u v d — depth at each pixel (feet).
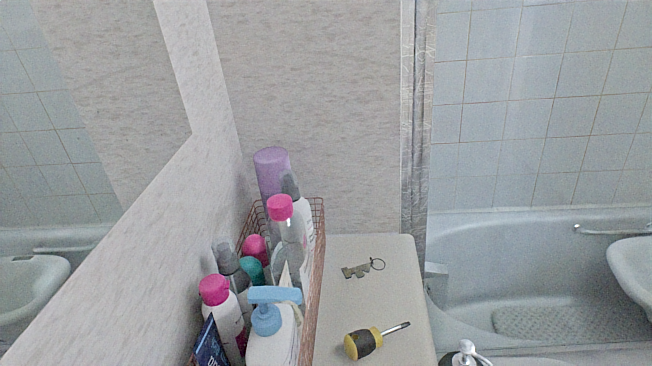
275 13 1.745
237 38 1.812
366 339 1.656
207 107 1.698
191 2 1.587
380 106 1.946
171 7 1.417
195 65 1.597
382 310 1.894
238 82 1.923
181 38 1.484
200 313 1.538
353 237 2.376
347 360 1.686
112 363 1.014
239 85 1.931
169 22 1.397
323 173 2.171
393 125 1.995
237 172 2.049
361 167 2.136
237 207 2.024
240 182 2.089
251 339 1.320
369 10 1.715
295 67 1.868
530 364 2.407
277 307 1.341
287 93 1.938
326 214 2.320
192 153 1.532
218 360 1.380
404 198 2.567
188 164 1.494
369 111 1.963
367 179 2.175
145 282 1.177
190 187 1.502
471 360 1.989
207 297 1.369
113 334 1.023
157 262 1.247
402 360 1.663
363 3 1.702
